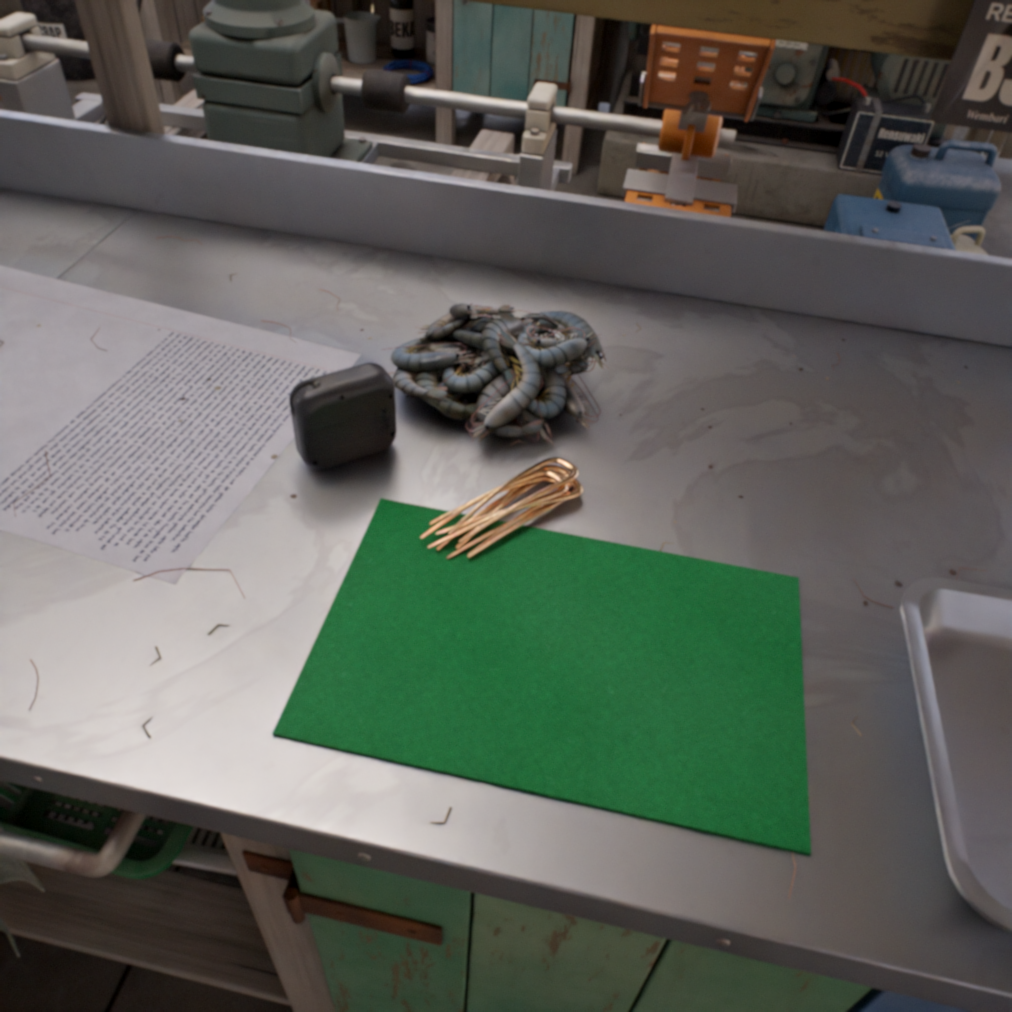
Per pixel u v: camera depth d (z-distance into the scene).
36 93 1.512
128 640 0.552
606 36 3.251
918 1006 0.493
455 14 2.818
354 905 0.569
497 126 3.394
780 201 2.887
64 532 0.614
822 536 0.656
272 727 0.514
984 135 3.309
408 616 0.575
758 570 0.623
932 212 2.238
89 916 0.947
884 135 2.686
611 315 0.863
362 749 0.503
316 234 0.937
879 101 2.701
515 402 0.688
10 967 1.176
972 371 0.829
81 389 0.730
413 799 0.487
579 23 2.768
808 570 0.630
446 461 0.692
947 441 0.748
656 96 1.208
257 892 0.645
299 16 1.323
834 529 0.662
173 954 0.925
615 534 0.645
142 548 0.608
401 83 1.375
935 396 0.796
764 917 0.451
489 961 0.591
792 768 0.511
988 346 0.862
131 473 0.661
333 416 0.639
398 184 0.877
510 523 0.630
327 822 0.474
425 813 0.481
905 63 2.656
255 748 0.503
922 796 0.506
